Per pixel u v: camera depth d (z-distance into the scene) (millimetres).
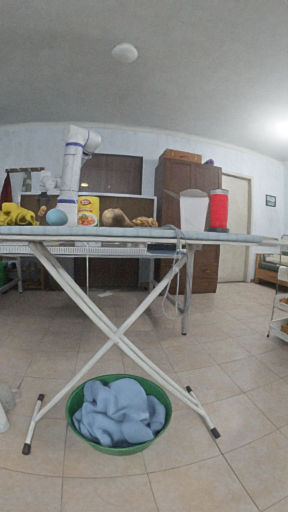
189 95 2037
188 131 3009
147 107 2370
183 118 2610
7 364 1009
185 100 2153
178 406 856
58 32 992
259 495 317
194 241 540
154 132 3027
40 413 633
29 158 2651
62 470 440
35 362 1102
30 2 589
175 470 490
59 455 506
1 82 1453
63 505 293
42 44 1089
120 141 2935
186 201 640
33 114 2302
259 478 391
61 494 336
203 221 636
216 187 2784
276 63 1204
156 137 3050
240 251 3722
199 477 449
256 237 573
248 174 3489
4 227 430
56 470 432
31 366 1052
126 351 641
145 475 468
